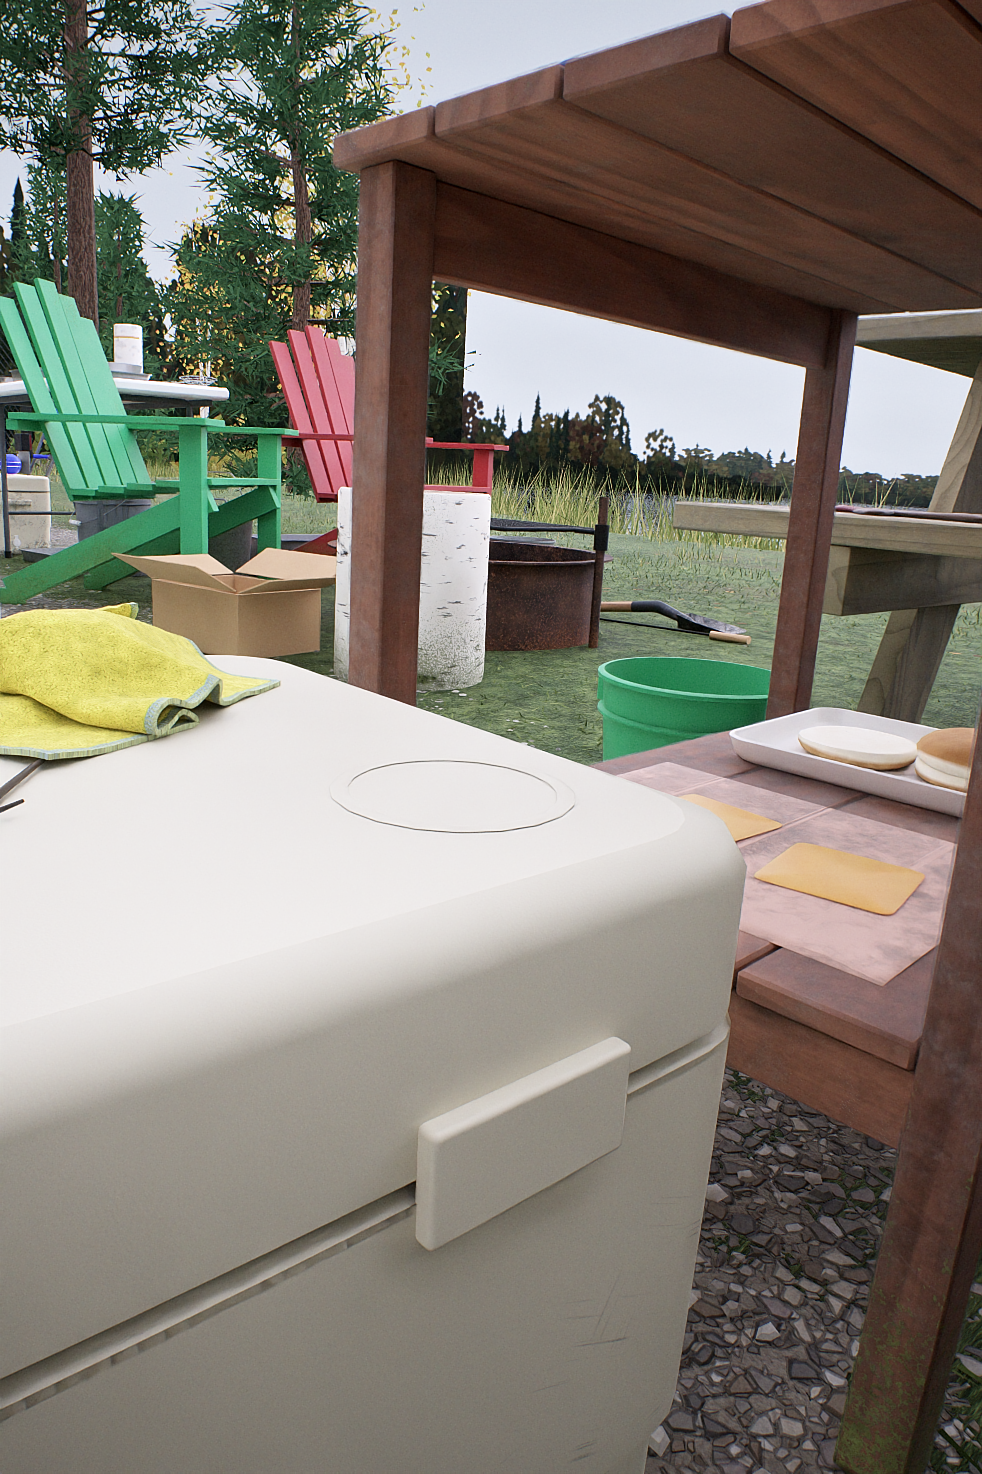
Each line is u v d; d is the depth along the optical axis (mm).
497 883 261
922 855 655
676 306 805
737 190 603
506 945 248
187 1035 196
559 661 2621
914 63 404
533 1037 259
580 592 2836
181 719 399
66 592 3444
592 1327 310
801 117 475
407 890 254
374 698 464
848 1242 632
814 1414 508
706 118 486
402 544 645
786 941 520
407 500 640
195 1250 204
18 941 215
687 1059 314
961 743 781
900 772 838
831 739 871
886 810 747
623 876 278
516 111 495
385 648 653
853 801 768
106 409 3283
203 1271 206
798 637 1048
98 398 3253
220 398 3830
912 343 1604
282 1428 231
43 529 4681
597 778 358
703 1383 525
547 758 380
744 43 403
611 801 333
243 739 384
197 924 229
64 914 230
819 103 456
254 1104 206
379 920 236
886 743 869
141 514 2954
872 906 563
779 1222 648
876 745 860
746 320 876
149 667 403
